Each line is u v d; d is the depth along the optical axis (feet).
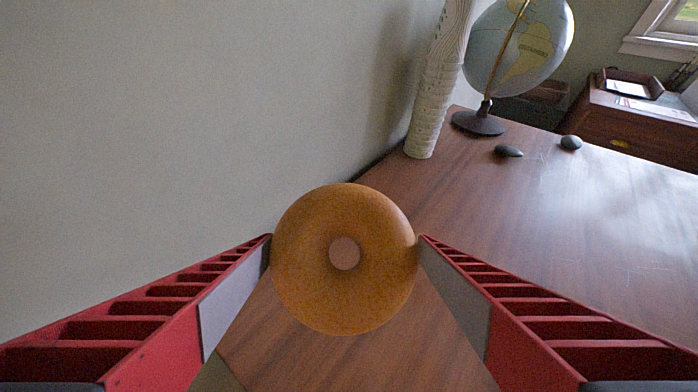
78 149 0.603
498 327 0.243
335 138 1.474
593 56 5.190
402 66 1.727
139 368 0.181
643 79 4.625
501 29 1.835
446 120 2.672
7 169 0.529
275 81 0.960
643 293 1.245
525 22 1.755
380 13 1.275
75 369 0.190
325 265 0.455
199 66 0.729
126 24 0.571
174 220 0.891
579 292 1.230
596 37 5.029
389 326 1.060
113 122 0.632
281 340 0.997
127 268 0.835
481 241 1.439
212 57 0.745
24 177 0.554
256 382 0.891
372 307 0.418
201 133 0.824
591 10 4.888
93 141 0.618
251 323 1.038
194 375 0.248
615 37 4.877
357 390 0.890
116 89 0.608
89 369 0.190
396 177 1.856
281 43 0.906
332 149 1.503
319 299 0.413
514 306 0.257
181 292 0.284
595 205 1.741
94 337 0.221
